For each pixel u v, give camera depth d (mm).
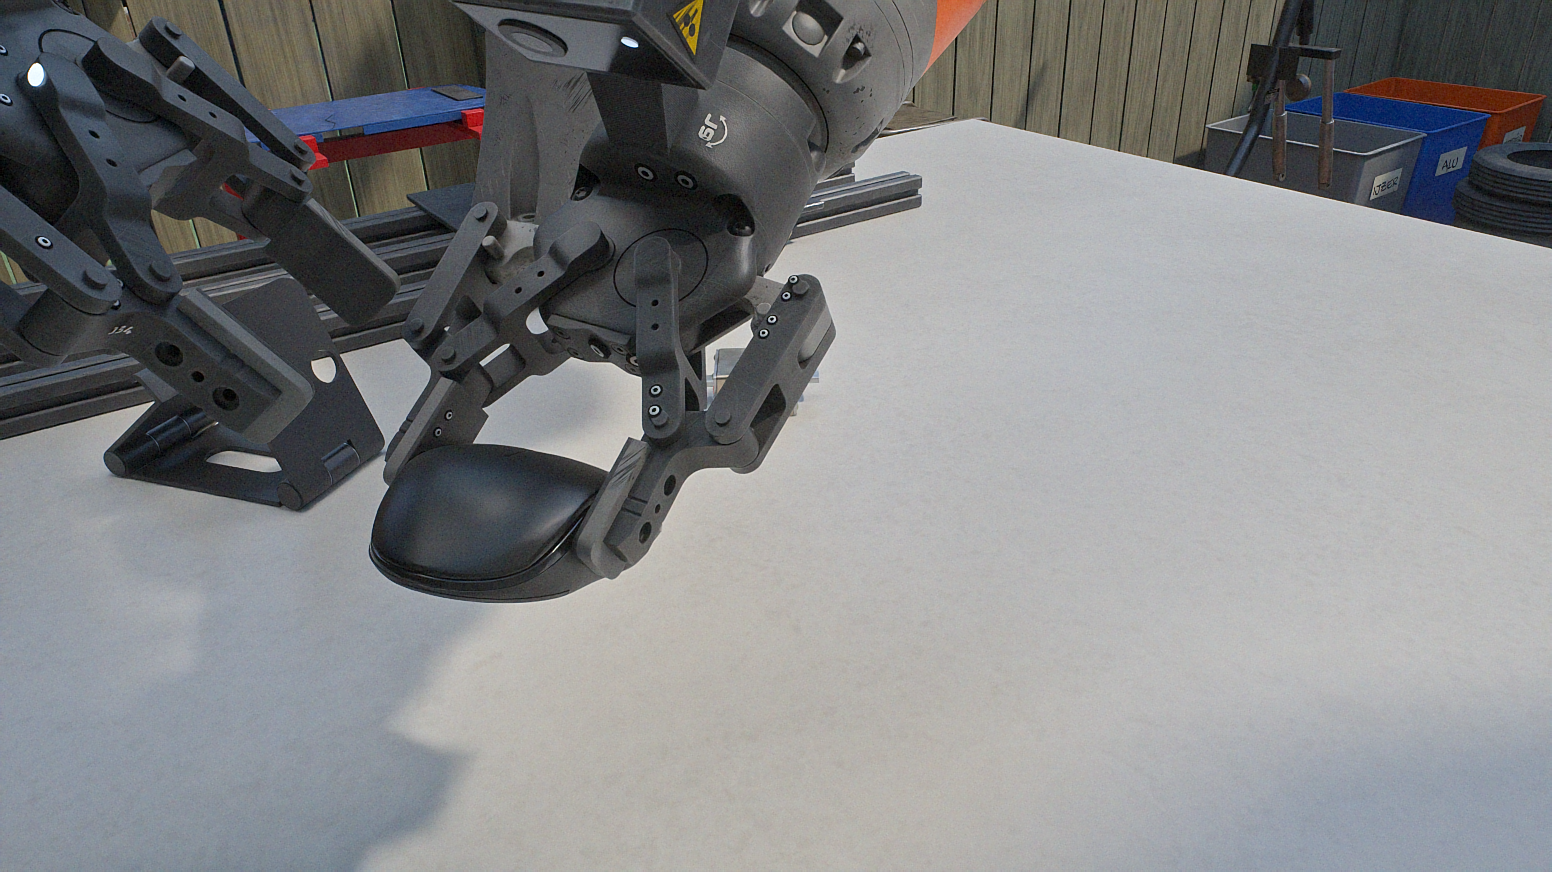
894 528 550
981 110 2933
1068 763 405
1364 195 3185
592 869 371
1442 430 619
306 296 604
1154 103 3350
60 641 494
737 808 392
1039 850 371
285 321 588
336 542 558
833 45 348
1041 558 522
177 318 256
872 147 1261
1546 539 521
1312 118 3524
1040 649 463
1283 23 2738
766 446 322
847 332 777
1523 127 3642
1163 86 3343
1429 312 770
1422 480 572
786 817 388
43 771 422
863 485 589
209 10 1814
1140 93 3291
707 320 342
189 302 257
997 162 1180
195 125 300
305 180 334
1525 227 2941
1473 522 536
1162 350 730
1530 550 513
